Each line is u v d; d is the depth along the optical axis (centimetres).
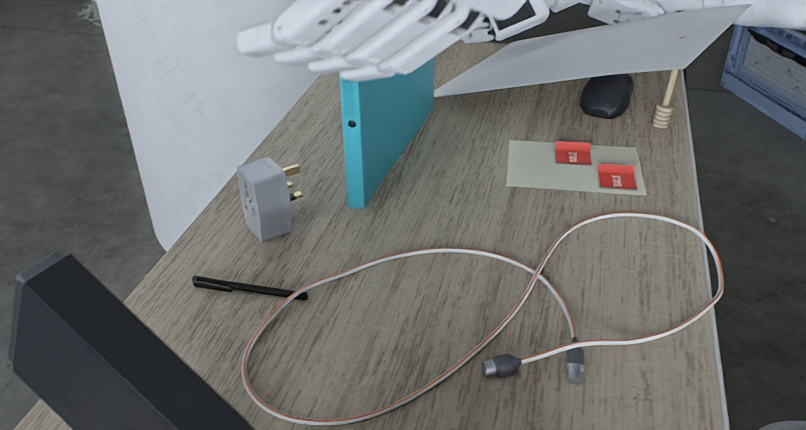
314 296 65.0
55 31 391.9
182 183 203.0
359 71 36.3
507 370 56.1
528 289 64.5
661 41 86.1
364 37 31.5
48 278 40.2
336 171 82.7
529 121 92.1
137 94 194.6
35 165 275.0
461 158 84.7
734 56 315.2
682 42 83.3
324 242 71.6
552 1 104.2
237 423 40.2
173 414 39.0
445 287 65.8
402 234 72.6
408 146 87.2
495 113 94.1
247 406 54.8
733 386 181.4
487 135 89.2
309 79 183.6
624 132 89.4
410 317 62.6
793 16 87.5
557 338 60.3
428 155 85.4
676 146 86.4
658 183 79.8
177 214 212.0
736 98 314.7
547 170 82.2
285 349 59.6
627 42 90.6
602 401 54.8
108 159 278.1
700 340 59.9
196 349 59.8
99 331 39.7
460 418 53.6
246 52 33.0
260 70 179.0
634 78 102.4
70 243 234.0
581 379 56.6
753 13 92.6
